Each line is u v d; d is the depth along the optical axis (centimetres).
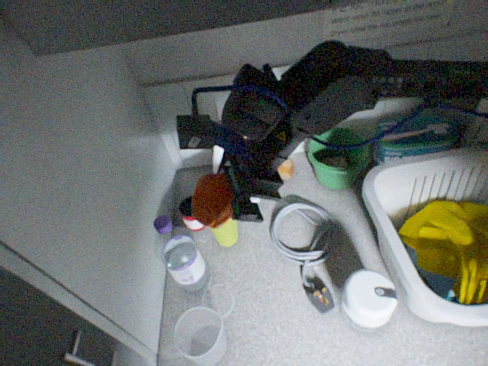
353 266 75.1
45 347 55.5
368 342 64.8
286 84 38.5
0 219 33.5
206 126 38.9
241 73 37.6
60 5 36.5
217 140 39.7
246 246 81.8
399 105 90.2
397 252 55.1
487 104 80.9
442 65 38.9
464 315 47.8
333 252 77.9
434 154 67.7
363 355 63.5
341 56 35.3
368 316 57.8
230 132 41.7
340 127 94.6
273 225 83.1
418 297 50.9
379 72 34.5
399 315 67.3
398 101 89.1
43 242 39.2
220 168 52.3
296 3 38.1
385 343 64.4
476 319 47.4
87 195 50.2
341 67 33.5
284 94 35.8
